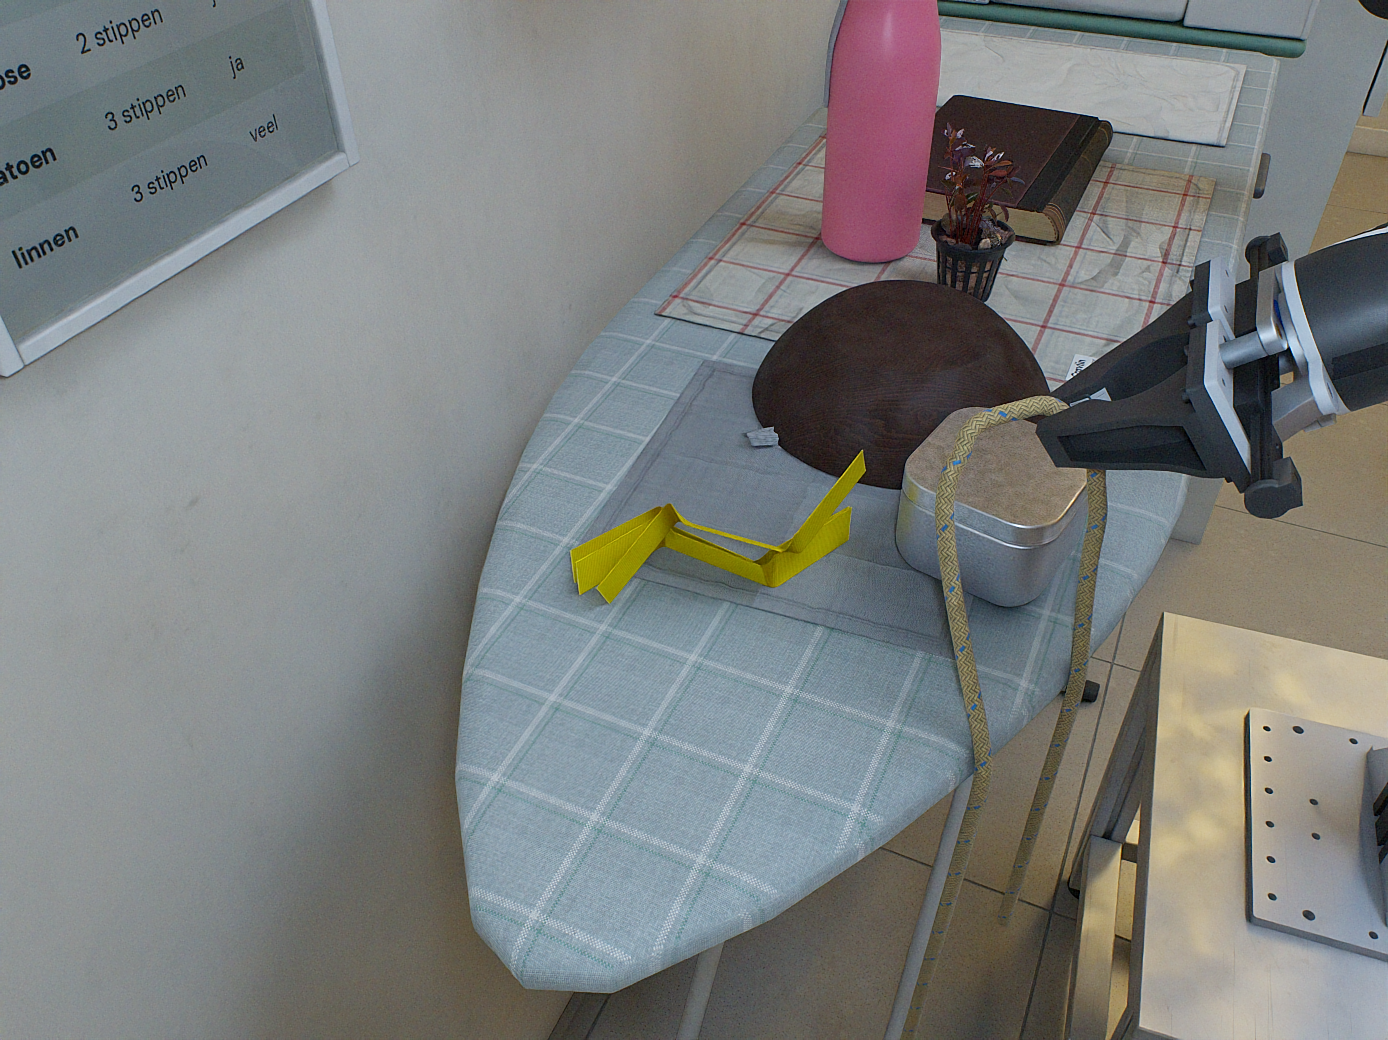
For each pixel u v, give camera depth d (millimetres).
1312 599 1793
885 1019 1297
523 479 626
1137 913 919
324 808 749
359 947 841
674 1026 1296
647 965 418
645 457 635
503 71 713
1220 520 1942
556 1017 1296
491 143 722
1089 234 827
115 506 525
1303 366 378
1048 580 525
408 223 667
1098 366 444
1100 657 1710
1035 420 627
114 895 592
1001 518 497
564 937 418
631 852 444
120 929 603
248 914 704
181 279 525
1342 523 1929
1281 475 336
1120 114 991
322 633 696
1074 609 540
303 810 728
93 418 501
